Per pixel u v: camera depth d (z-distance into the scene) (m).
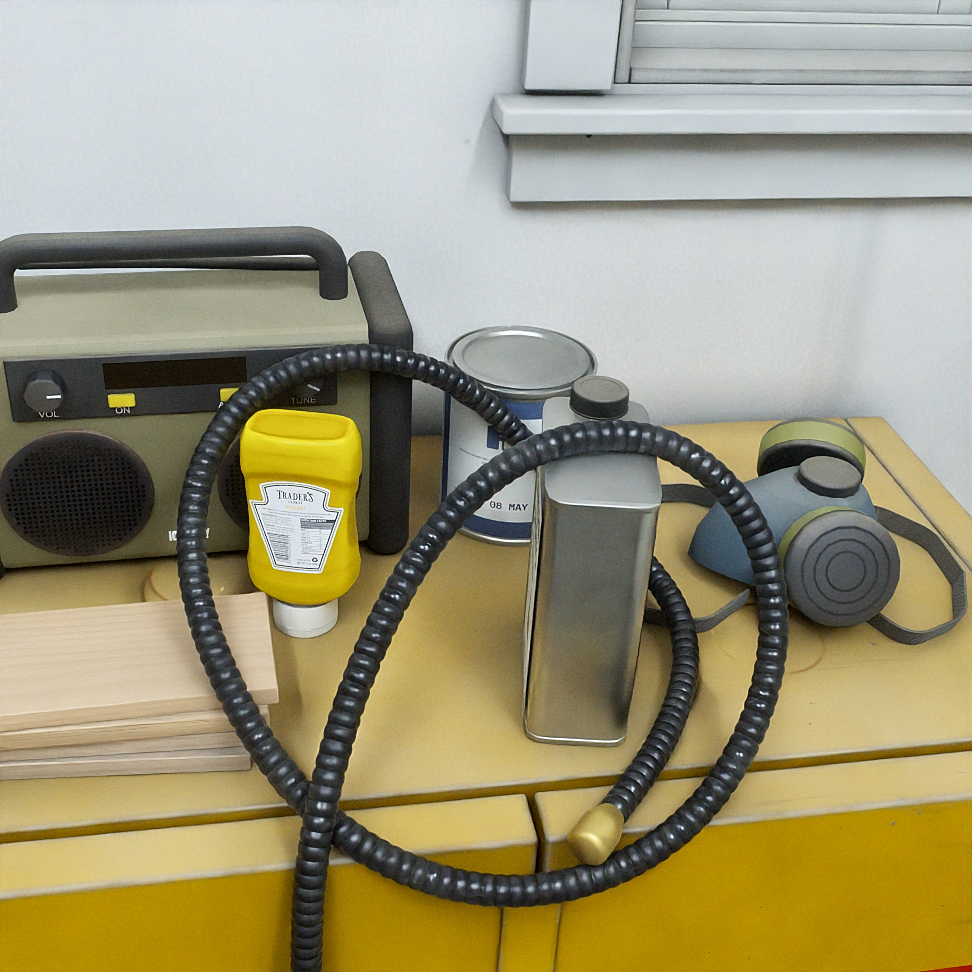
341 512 0.780
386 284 0.868
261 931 0.699
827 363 1.113
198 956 0.700
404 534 0.901
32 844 0.679
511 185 0.958
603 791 0.734
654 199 0.984
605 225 1.008
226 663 0.702
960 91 1.002
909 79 0.989
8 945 0.670
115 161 0.914
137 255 0.813
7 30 0.856
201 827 0.695
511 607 0.868
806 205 1.030
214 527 0.870
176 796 0.708
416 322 1.023
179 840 0.687
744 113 0.933
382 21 0.897
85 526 0.844
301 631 0.826
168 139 0.913
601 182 0.969
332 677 0.799
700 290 1.053
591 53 0.916
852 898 0.777
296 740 0.750
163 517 0.858
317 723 0.763
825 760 0.767
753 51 1.011
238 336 0.807
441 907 0.715
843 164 0.997
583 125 0.915
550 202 0.989
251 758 0.728
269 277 0.883
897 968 0.824
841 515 0.817
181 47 0.882
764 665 0.722
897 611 0.888
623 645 0.720
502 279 1.016
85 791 0.708
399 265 0.994
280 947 0.708
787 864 0.749
